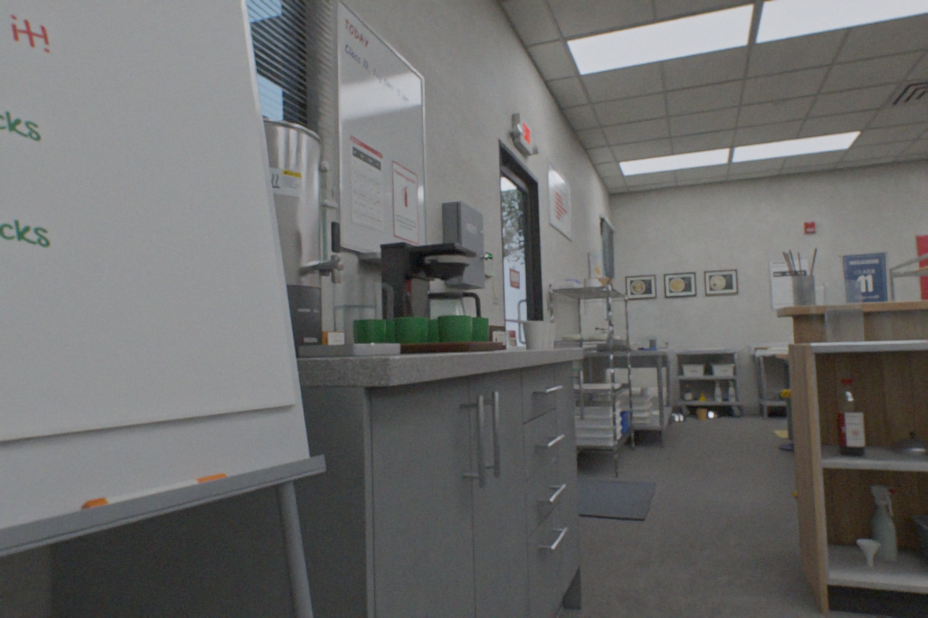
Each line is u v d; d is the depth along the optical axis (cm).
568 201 556.2
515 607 143.0
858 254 749.8
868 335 240.4
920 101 547.4
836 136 639.6
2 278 52.8
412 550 94.6
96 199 61.6
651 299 833.0
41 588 100.7
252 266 76.8
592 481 417.4
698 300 812.4
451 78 291.5
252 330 74.5
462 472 115.9
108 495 56.9
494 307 336.3
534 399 169.2
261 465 72.1
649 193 841.0
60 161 59.4
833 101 547.2
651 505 353.6
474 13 329.3
